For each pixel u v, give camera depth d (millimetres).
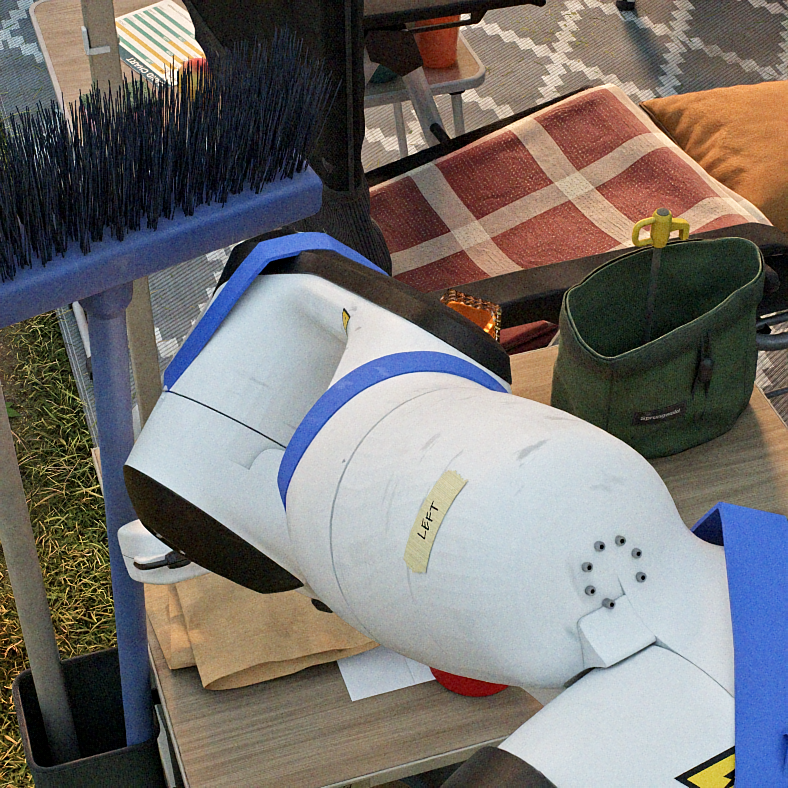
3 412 1208
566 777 519
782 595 560
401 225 2189
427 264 2140
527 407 610
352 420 663
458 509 571
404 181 2238
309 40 1578
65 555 2407
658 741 522
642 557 569
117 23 2511
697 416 1486
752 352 1504
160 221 968
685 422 1489
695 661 546
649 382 1426
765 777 513
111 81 1512
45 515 2464
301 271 850
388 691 1317
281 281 860
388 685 1321
